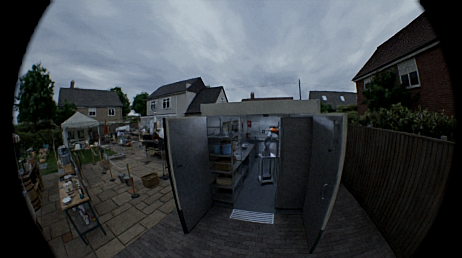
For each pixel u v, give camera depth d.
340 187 2.716
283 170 2.310
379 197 1.226
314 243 1.122
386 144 1.312
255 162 5.594
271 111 2.185
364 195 1.717
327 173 1.288
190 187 1.972
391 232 0.575
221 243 1.599
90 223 0.938
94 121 5.926
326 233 1.437
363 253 0.684
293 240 1.508
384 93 3.021
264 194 3.082
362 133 2.143
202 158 2.369
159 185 3.432
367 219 1.283
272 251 1.366
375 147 1.641
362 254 0.679
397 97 2.666
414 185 0.498
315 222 1.320
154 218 1.991
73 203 0.731
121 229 1.390
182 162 1.838
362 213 1.502
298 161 2.215
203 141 2.418
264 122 6.391
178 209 1.684
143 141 6.022
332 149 1.144
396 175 0.938
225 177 2.882
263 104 2.216
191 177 2.021
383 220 0.890
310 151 2.136
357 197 1.961
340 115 1.050
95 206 1.640
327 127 1.379
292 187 2.275
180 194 1.724
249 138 6.387
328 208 1.079
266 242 1.572
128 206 2.131
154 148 5.892
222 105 2.439
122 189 2.766
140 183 3.351
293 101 2.059
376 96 3.592
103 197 2.097
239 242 1.621
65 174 1.259
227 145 2.591
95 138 9.103
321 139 1.576
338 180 1.021
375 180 1.478
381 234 0.769
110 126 11.086
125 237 1.251
